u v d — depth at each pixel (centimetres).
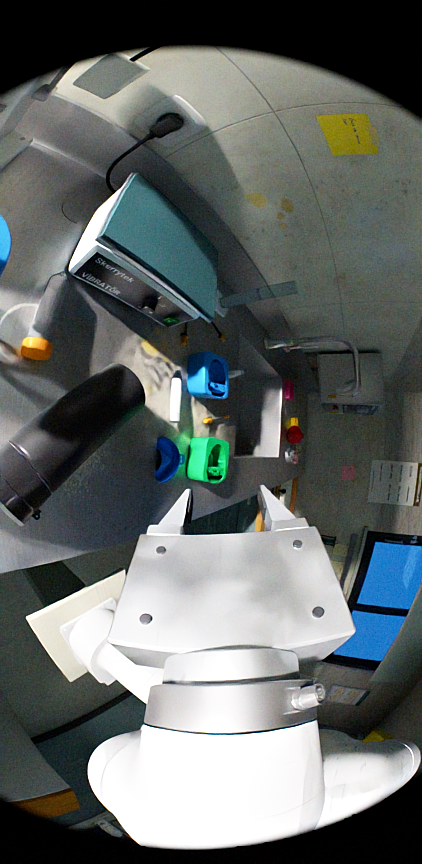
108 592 38.4
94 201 21.5
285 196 24.7
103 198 22.5
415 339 58.0
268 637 7.8
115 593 39.8
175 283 24.4
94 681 113.3
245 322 65.5
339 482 147.4
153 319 34.2
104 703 115.9
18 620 80.9
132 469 34.9
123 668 25.1
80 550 27.7
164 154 17.8
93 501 29.4
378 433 131.1
